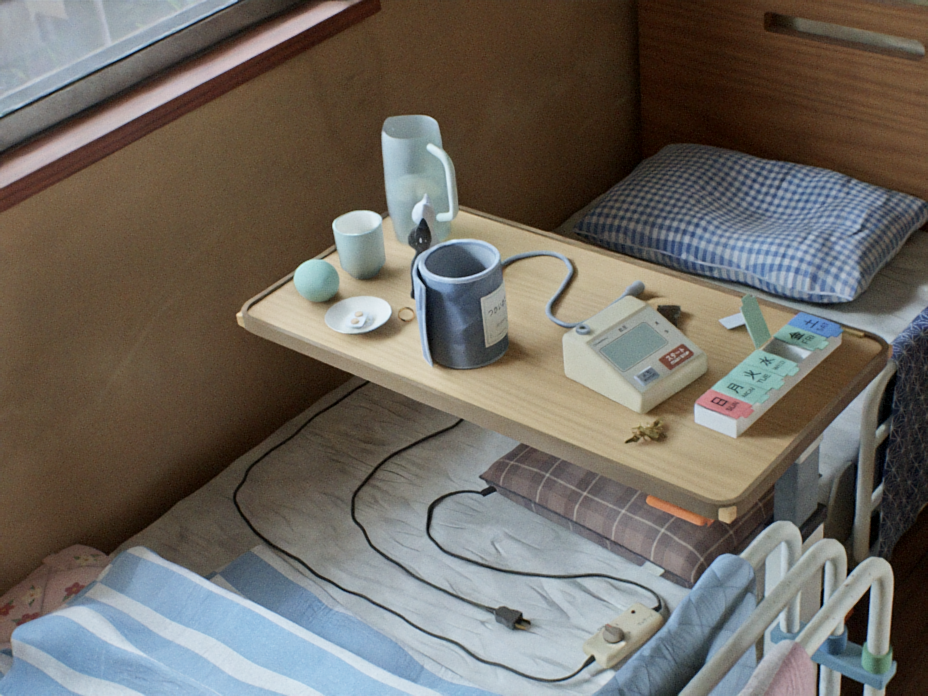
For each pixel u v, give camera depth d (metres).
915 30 2.766
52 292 2.266
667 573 2.178
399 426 2.581
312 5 2.555
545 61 3.027
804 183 2.904
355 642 2.133
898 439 2.227
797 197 2.888
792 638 1.563
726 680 1.463
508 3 2.884
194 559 2.354
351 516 2.394
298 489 2.470
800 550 1.513
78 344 2.334
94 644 1.966
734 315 2.079
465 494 2.419
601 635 2.108
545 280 2.209
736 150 3.150
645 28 3.144
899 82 2.837
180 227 2.421
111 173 2.284
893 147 2.913
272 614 2.027
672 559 2.160
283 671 1.946
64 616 2.003
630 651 2.104
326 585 2.282
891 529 2.329
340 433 2.581
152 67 2.365
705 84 3.118
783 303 2.771
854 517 2.457
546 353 2.060
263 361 2.662
